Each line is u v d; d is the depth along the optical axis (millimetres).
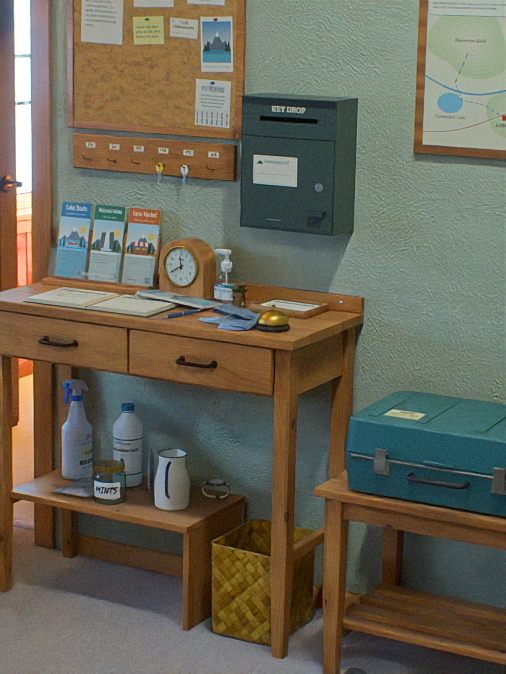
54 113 4780
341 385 4406
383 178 4307
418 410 4072
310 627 4483
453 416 4022
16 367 6359
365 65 4275
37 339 4439
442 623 4163
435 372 4333
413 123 4238
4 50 6057
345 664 4245
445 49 4141
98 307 4353
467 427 3926
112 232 4679
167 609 4590
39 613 4543
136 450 4677
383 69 4252
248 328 4142
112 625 4470
